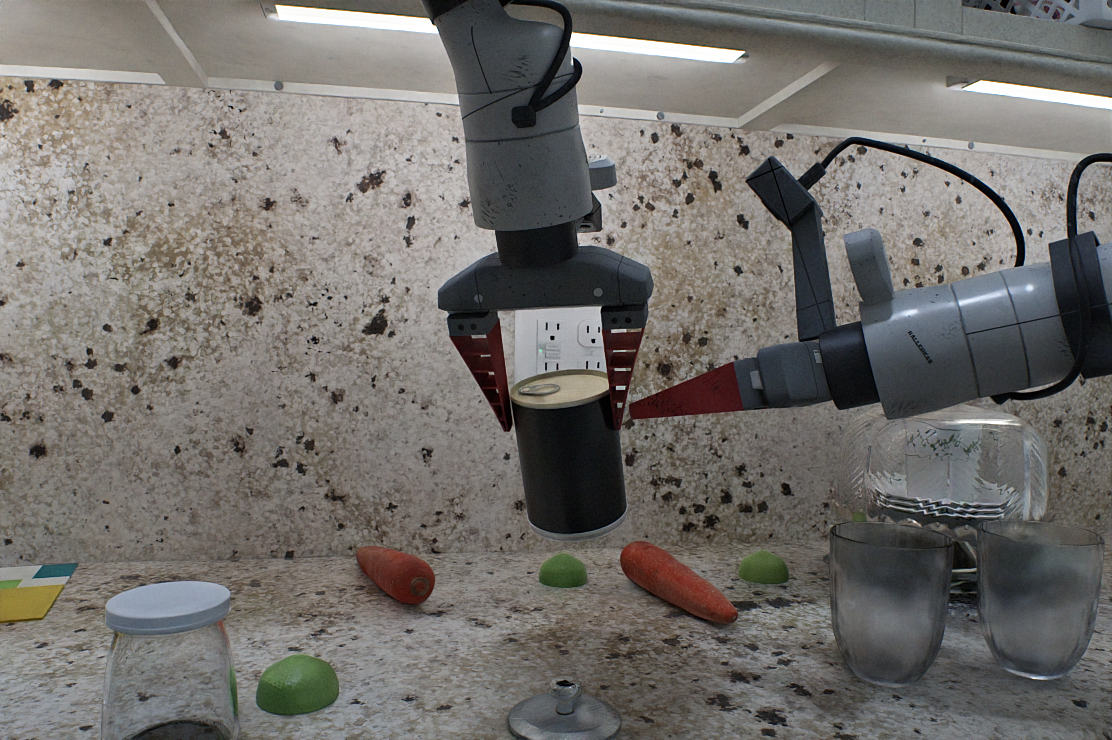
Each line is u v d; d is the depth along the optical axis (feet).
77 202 2.456
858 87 2.512
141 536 2.536
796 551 2.850
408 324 2.687
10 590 2.175
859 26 1.937
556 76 1.411
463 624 2.042
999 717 1.538
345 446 2.660
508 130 1.422
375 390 2.673
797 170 2.961
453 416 2.731
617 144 2.813
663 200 2.857
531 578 2.466
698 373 2.911
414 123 2.664
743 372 1.509
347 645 1.878
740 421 2.954
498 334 1.762
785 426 2.993
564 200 1.487
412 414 2.702
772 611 2.183
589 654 1.856
